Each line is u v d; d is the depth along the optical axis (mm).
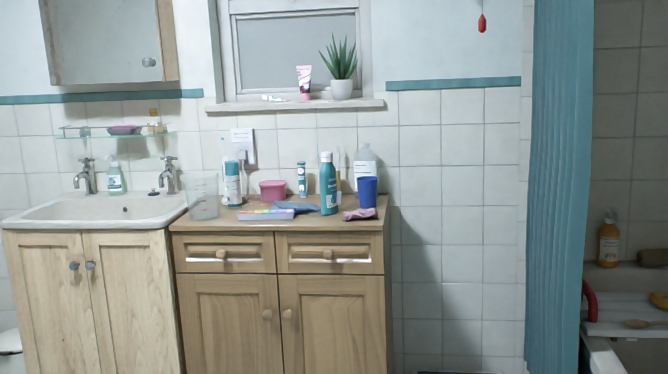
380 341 1934
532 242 1972
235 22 2290
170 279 1975
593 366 1524
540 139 1862
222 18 2277
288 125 2231
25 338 2101
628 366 2101
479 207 2200
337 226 1852
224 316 1994
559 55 1582
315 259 1908
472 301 2287
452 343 2338
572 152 1504
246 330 1994
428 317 2327
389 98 2156
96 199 2283
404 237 2267
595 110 2066
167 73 2145
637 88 2033
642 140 2067
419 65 2122
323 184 1930
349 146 2216
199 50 2221
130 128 2228
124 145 2342
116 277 2003
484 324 2301
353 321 1934
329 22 2255
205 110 2240
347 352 1961
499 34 2061
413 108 2152
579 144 1430
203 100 2255
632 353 2107
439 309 2314
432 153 2179
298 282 1927
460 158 2169
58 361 2113
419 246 2267
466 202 2203
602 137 2084
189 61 2236
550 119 1702
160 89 2277
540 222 1847
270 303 1958
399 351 2378
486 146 2146
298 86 2327
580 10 1369
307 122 2218
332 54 2159
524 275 2235
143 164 2349
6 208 2480
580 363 1694
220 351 2027
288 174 2274
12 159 2424
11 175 2441
